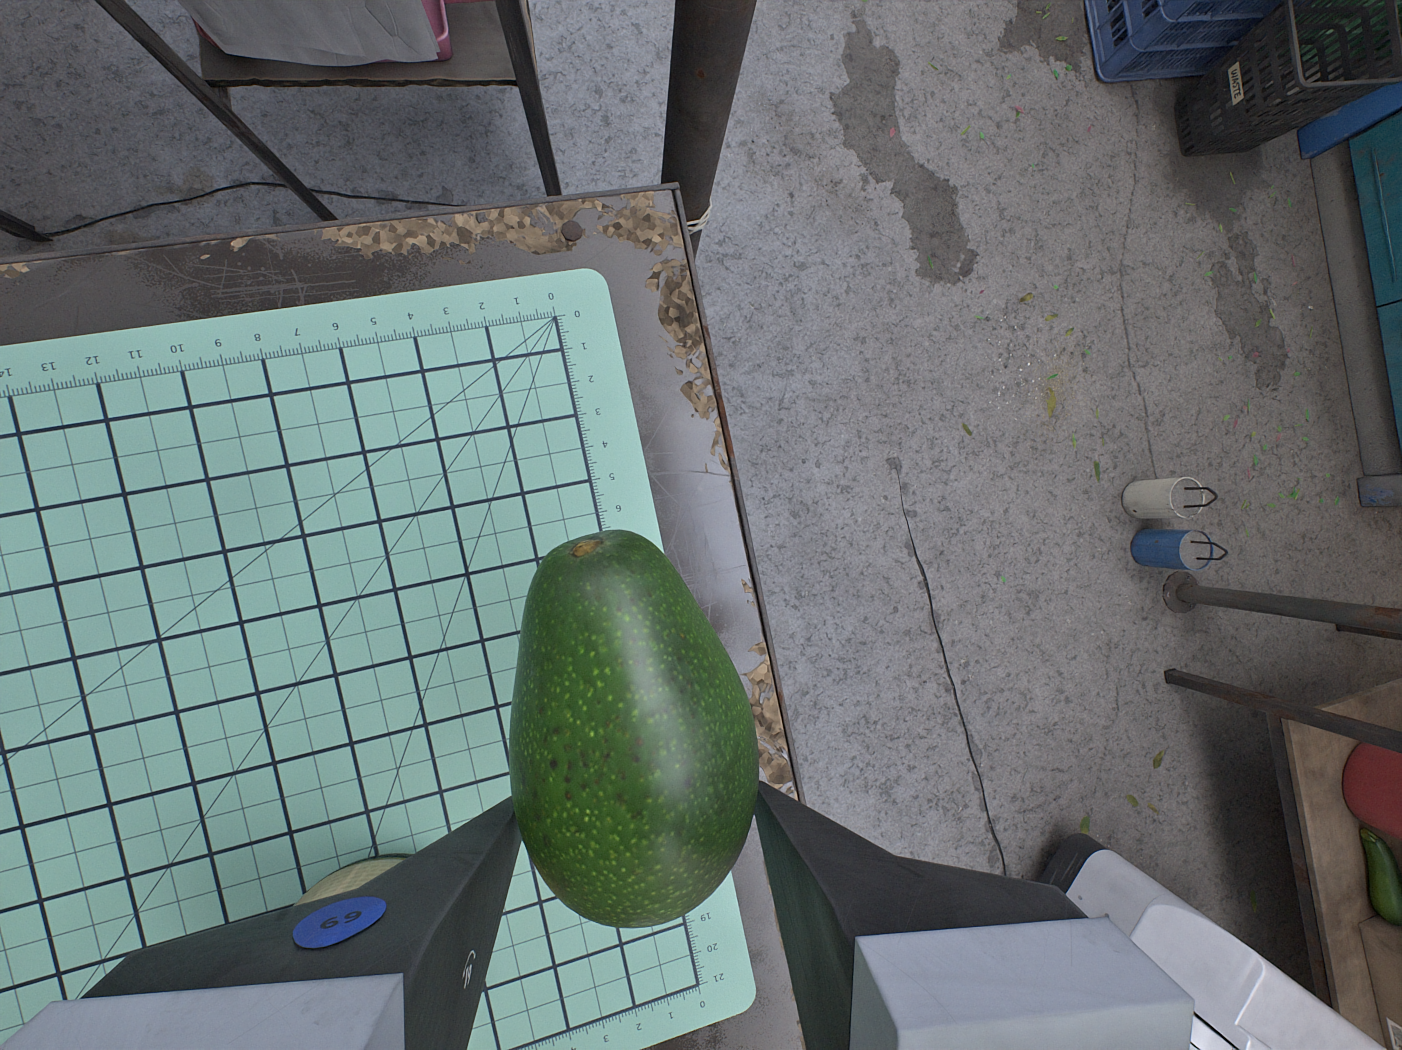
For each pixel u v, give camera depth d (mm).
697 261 1101
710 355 194
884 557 1163
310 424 170
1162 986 58
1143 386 1267
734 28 279
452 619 176
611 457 184
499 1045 178
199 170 960
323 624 170
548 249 184
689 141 359
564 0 1061
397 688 173
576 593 96
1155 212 1274
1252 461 1315
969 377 1197
